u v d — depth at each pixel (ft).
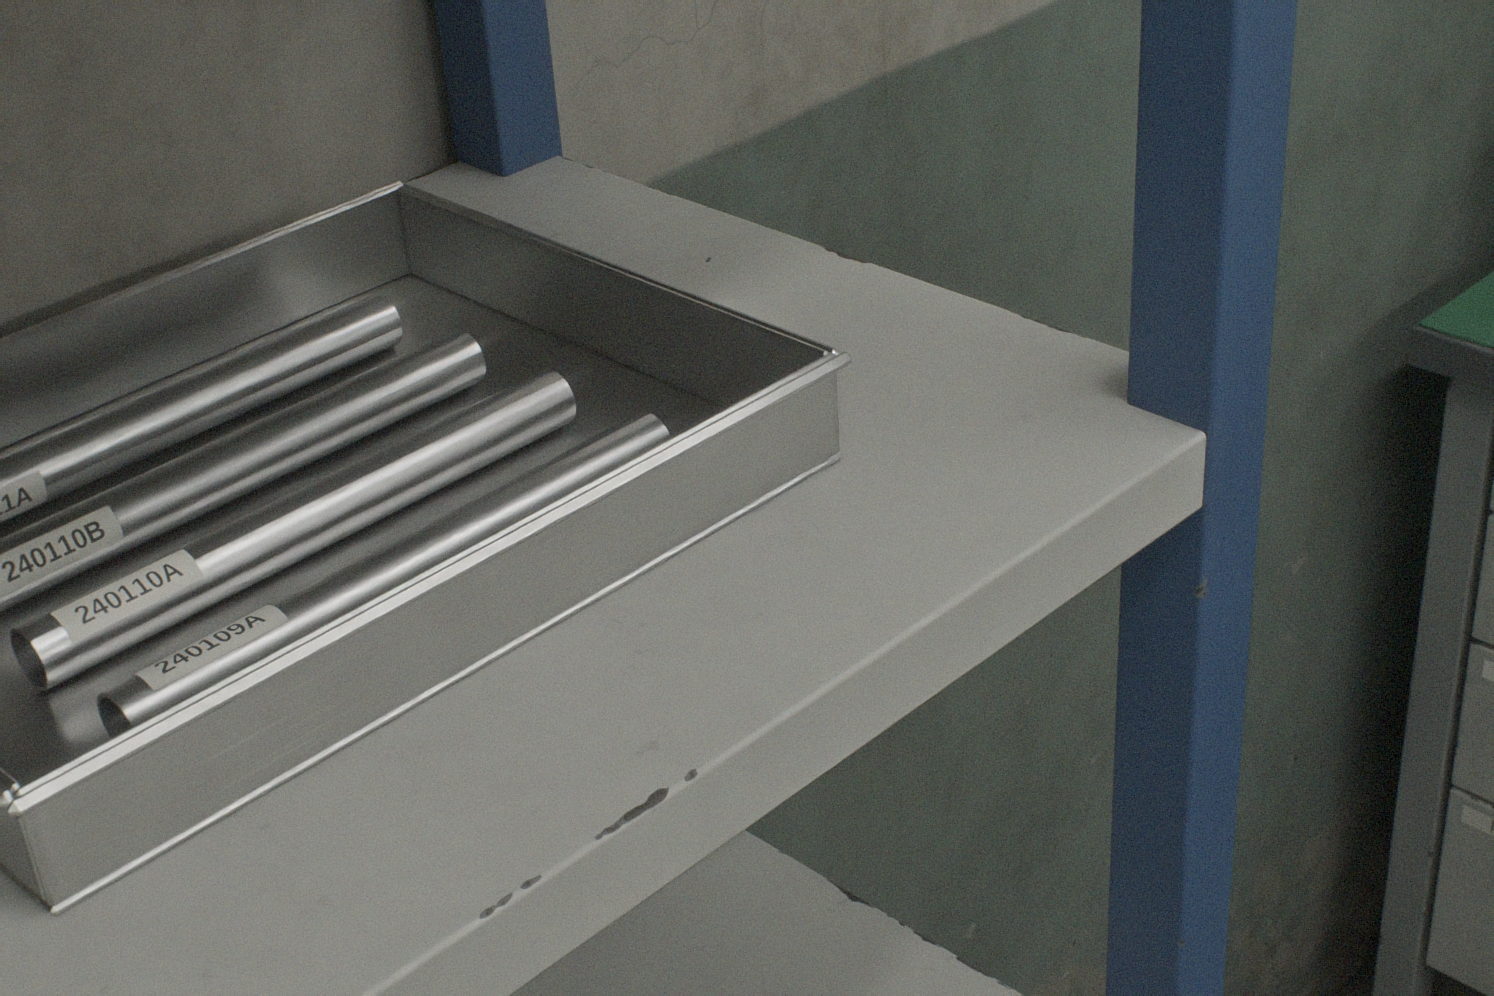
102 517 2.170
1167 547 2.435
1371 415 5.741
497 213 2.956
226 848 1.819
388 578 2.046
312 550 2.169
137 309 2.499
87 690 2.014
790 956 3.260
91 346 2.471
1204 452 2.335
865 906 3.345
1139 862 2.692
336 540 2.193
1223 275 2.227
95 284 2.813
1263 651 5.740
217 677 1.931
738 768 1.907
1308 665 5.979
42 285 2.758
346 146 3.031
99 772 1.722
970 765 4.833
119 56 2.730
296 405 2.339
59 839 1.730
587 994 3.215
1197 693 2.503
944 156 4.030
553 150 3.116
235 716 1.821
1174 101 2.174
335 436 2.341
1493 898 6.049
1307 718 6.094
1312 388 5.439
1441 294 5.808
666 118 3.469
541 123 3.082
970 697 4.737
